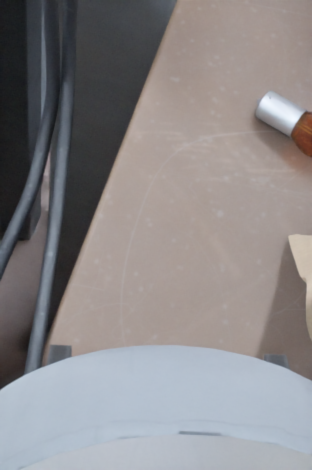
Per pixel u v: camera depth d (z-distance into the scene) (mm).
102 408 149
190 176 528
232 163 534
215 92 550
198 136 538
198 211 520
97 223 512
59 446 119
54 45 515
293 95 554
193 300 501
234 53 562
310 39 570
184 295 501
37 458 119
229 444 115
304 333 499
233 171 532
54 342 485
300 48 567
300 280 510
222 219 520
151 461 112
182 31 564
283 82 557
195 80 552
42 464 117
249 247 515
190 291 502
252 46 565
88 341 487
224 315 499
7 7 1003
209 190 526
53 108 538
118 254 507
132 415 146
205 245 513
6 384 1397
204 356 166
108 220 514
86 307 494
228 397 153
